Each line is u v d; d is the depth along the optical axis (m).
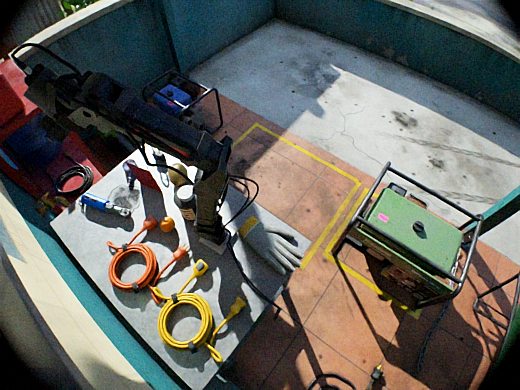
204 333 0.690
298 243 0.863
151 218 0.877
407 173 1.937
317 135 2.150
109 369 0.460
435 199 1.812
